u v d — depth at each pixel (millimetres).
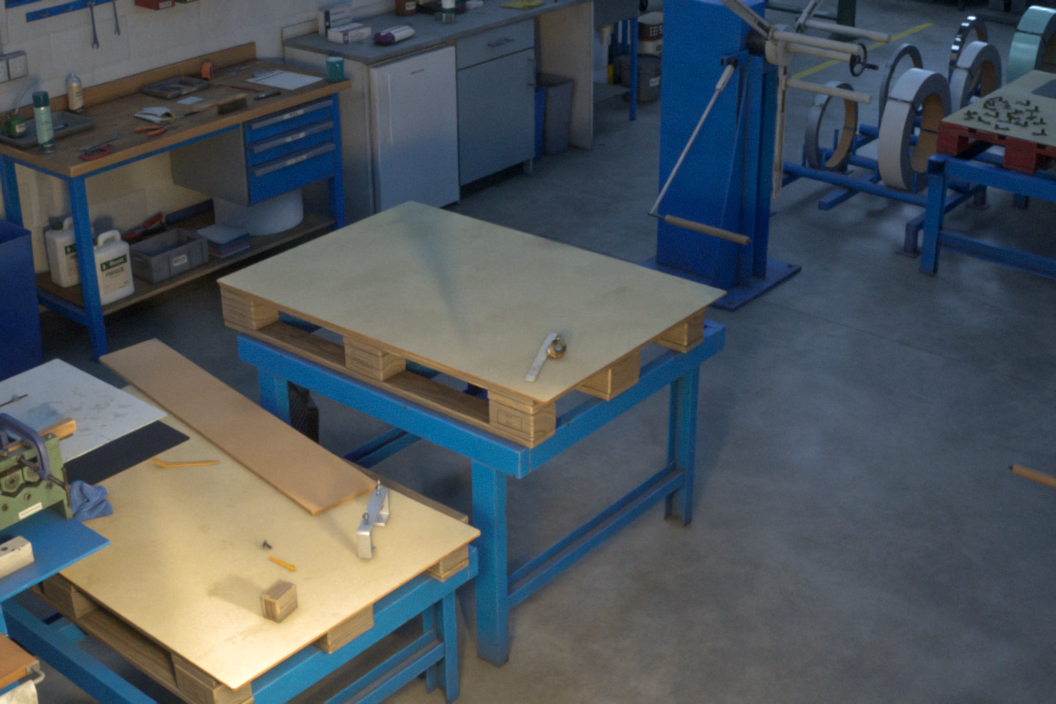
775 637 4117
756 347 5834
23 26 5714
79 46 5960
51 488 3146
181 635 3037
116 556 3306
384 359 3918
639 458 5046
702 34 5979
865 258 6682
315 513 3466
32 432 2971
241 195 6152
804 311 6147
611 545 4559
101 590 3182
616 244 6842
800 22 5870
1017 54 7895
